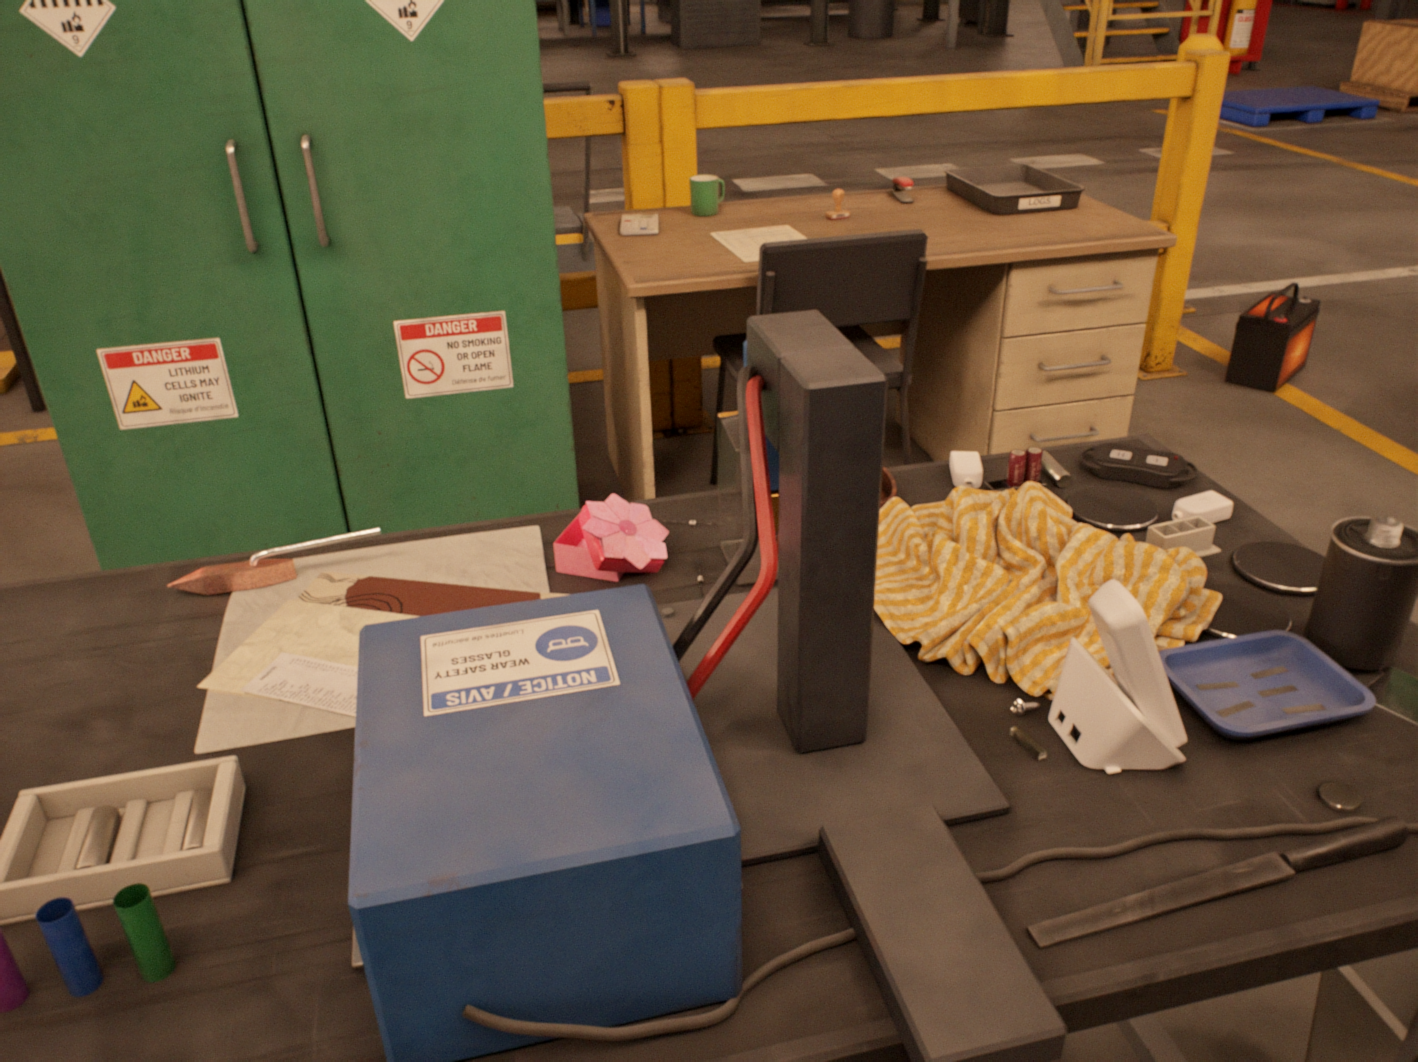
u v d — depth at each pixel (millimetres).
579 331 4526
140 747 960
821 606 852
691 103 3202
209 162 2255
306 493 2629
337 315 2455
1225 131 7831
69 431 2435
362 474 2640
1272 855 815
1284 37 12325
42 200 2216
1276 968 769
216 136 2236
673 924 680
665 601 1141
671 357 3398
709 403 3869
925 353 3399
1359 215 5840
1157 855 832
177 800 885
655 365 3549
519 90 2330
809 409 770
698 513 1301
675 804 673
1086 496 1301
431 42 2250
